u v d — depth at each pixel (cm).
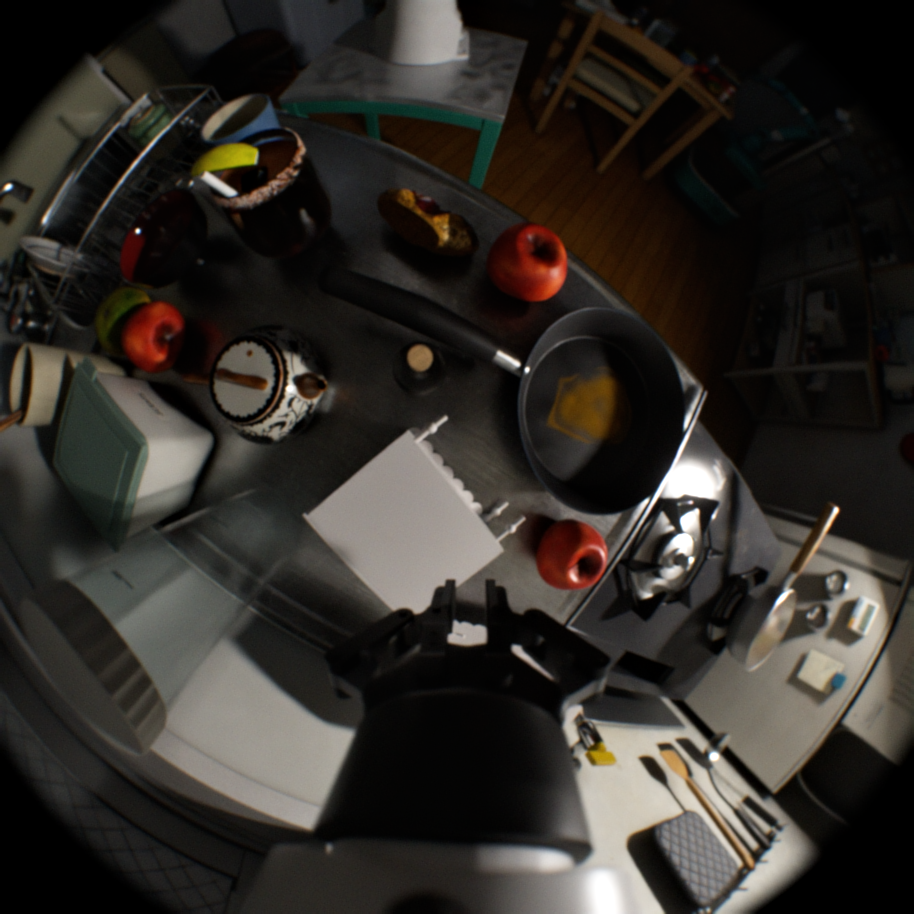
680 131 90.7
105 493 14.2
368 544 22.6
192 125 17.8
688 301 121.3
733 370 121.0
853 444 64.5
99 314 16.2
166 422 19.7
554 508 31.1
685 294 120.7
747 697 38.4
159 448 17.2
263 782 10.6
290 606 28.0
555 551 26.5
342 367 26.9
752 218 123.7
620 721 38.2
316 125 22.0
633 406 30.7
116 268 33.5
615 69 58.4
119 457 14.2
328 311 26.1
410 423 28.3
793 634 37.3
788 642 37.4
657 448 29.7
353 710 21.9
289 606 27.9
